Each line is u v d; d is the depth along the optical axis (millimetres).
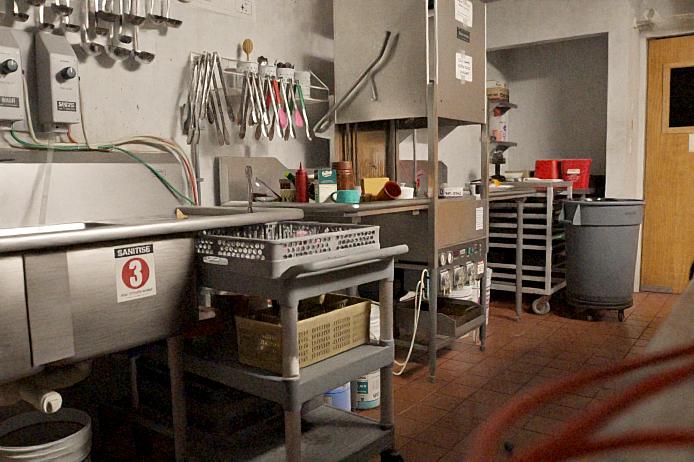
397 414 2488
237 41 2772
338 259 1555
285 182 2606
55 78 1961
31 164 1957
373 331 2752
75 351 1421
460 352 3336
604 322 3911
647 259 4811
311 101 3054
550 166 4660
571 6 4467
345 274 1692
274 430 1946
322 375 1638
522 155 5561
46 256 1348
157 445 2223
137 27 2312
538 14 4627
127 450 2183
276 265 1553
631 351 3264
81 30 2142
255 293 1599
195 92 2477
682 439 241
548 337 3597
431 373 2853
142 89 2370
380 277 1828
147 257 1577
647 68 4724
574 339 3535
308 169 3059
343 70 2986
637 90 4633
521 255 3931
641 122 4703
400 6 2748
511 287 4246
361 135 3294
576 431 232
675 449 257
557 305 4450
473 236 3121
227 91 2632
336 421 2010
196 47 2579
